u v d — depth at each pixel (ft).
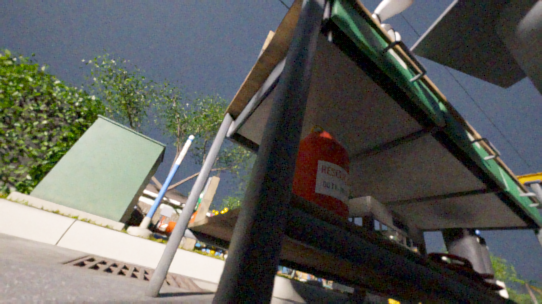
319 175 1.669
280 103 0.818
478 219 3.554
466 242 3.251
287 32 1.978
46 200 4.582
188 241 6.387
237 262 0.511
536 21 1.217
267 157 0.671
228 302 0.462
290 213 0.649
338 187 1.645
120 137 5.813
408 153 2.516
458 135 2.109
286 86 0.861
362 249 0.774
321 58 1.741
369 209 2.163
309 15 1.207
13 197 4.203
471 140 2.274
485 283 1.664
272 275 0.529
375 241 0.859
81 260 2.849
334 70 1.807
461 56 1.773
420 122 2.130
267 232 0.564
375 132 2.344
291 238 0.674
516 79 1.823
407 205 3.761
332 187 1.621
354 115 2.201
